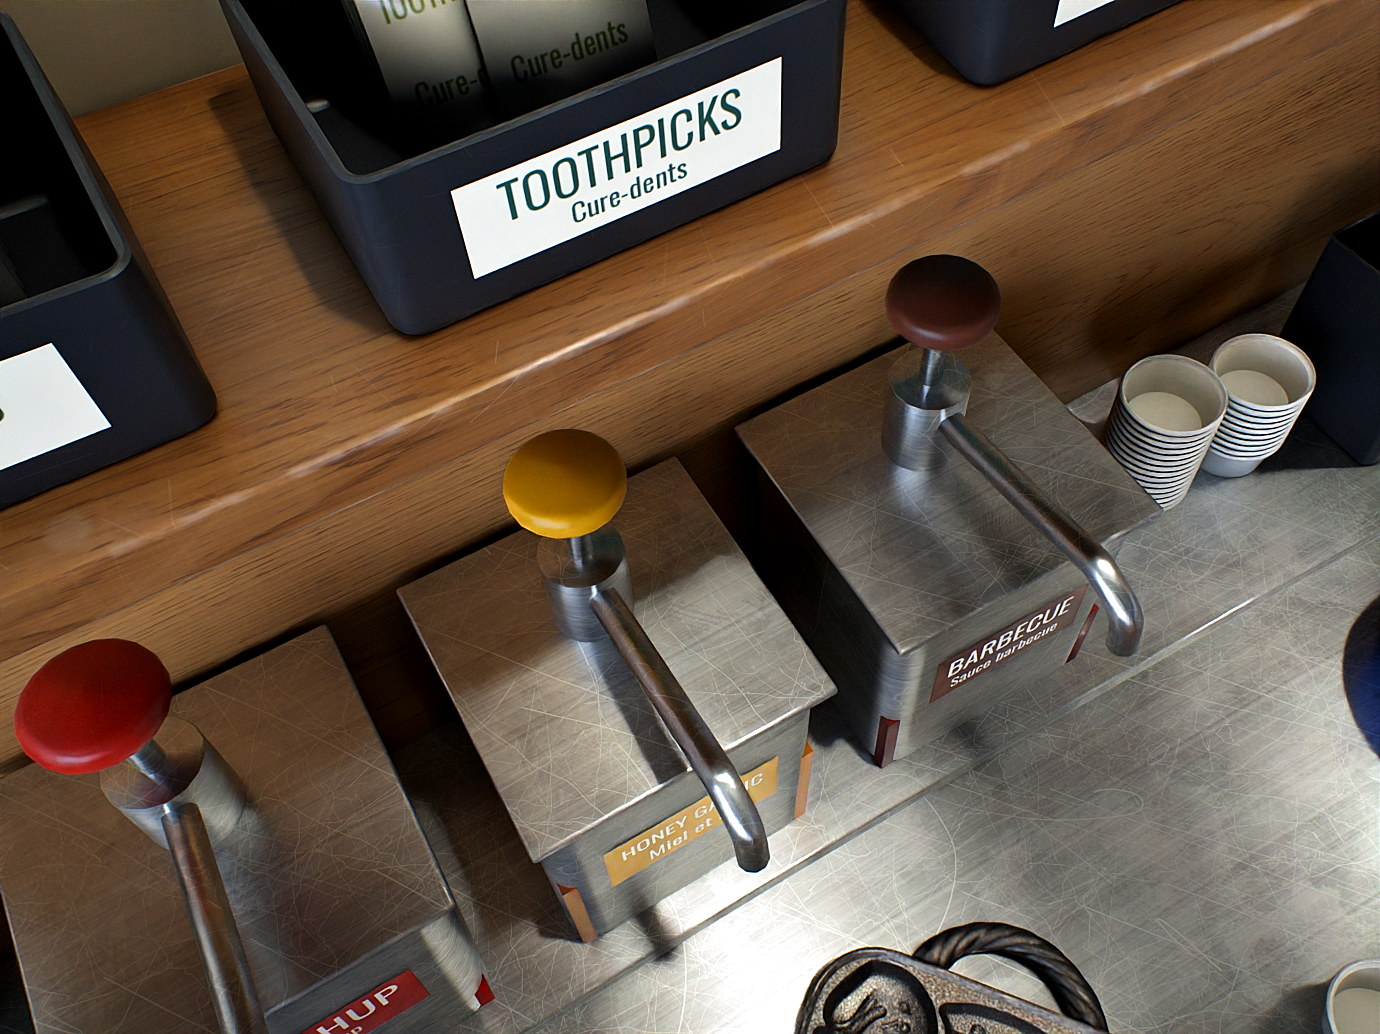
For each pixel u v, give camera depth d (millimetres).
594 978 738
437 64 402
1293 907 766
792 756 689
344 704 640
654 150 370
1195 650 855
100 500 351
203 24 438
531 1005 731
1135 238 823
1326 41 464
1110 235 804
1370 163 912
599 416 671
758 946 759
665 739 625
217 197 412
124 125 431
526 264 377
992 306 613
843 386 740
